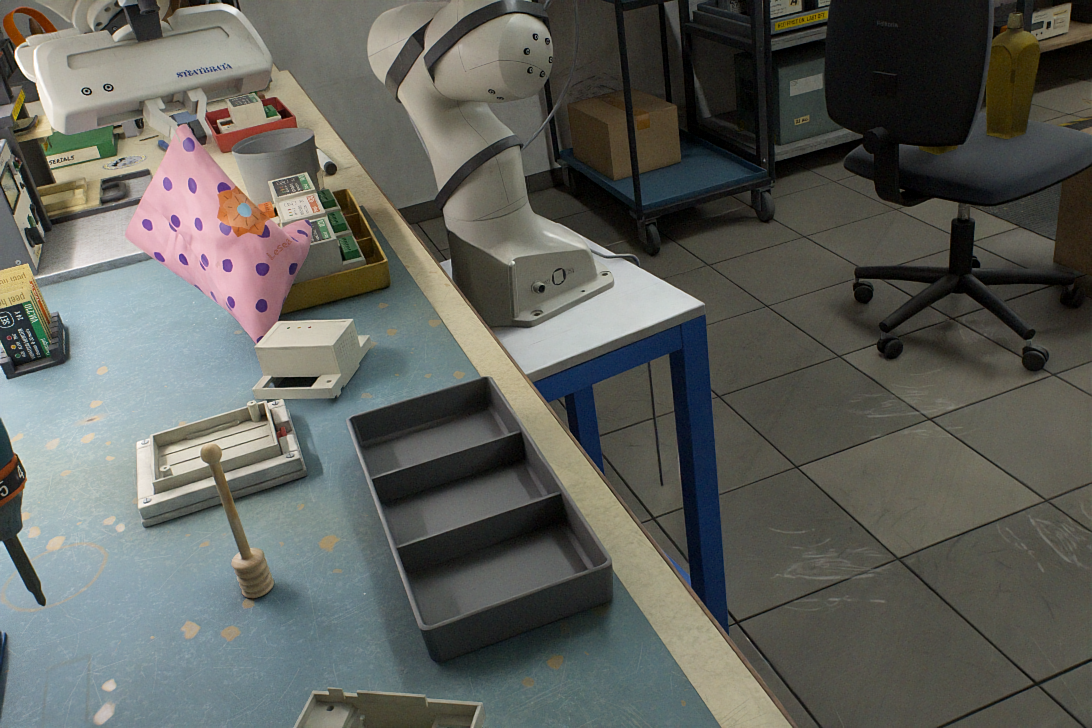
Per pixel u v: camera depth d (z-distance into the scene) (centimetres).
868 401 234.4
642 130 341.5
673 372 134.8
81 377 95.0
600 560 59.6
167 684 58.6
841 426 227.3
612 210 360.5
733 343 266.3
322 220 105.0
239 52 94.4
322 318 99.1
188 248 94.0
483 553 64.2
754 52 335.5
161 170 92.0
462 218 126.3
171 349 97.7
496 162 122.9
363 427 76.7
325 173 140.7
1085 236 268.5
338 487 73.5
